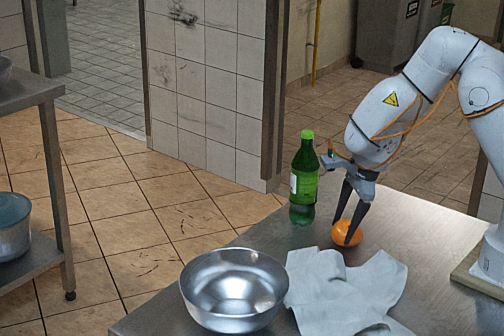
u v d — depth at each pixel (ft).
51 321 8.268
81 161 12.048
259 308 4.120
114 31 19.182
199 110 11.359
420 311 4.151
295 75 15.174
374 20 15.963
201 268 4.182
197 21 10.651
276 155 10.988
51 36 15.388
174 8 10.858
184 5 10.699
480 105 3.632
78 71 16.194
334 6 15.639
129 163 12.015
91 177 11.529
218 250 4.224
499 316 4.123
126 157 12.221
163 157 12.245
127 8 21.443
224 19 10.291
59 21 15.439
